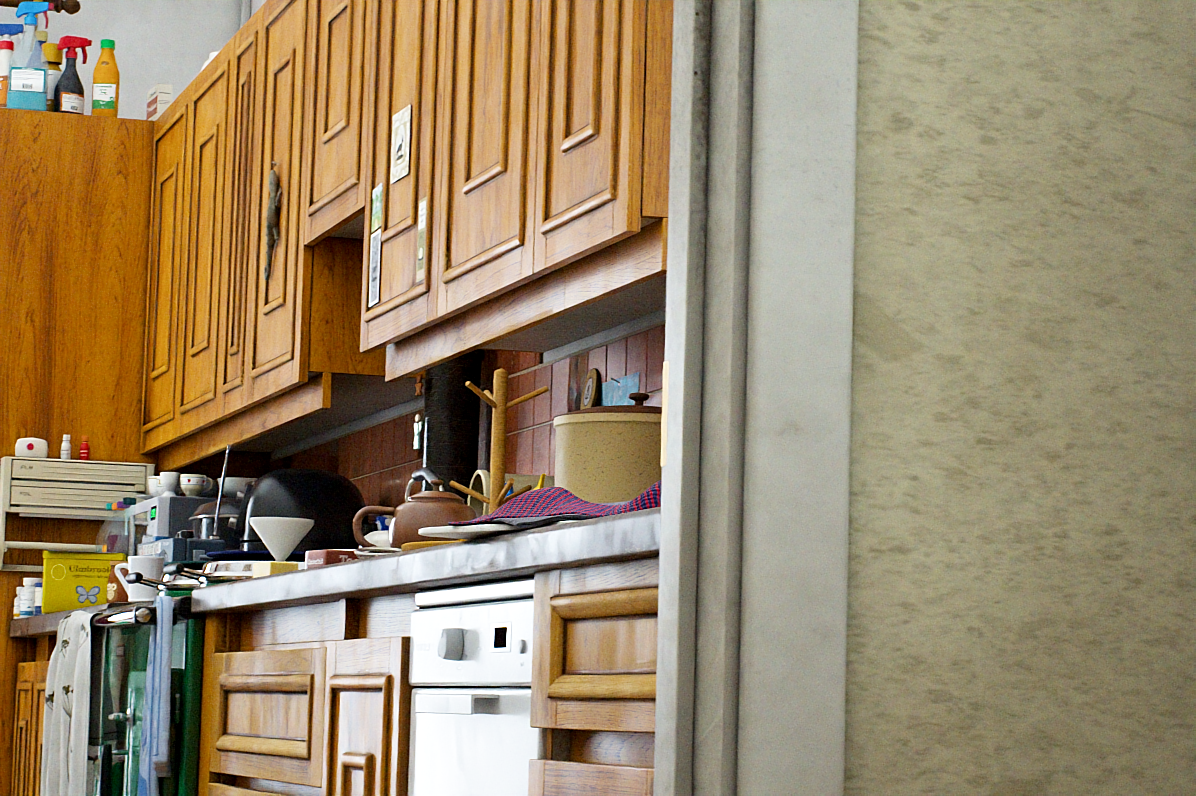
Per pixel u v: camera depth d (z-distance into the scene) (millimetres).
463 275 4896
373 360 6150
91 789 6847
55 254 7996
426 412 5968
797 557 1741
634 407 4492
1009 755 1785
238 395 6714
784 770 1727
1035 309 1817
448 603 3787
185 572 5519
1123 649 1814
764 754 1724
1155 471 1831
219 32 8779
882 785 1759
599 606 3126
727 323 1767
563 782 3220
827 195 1768
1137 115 1850
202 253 7273
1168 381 1839
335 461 7315
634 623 3047
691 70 1820
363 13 5706
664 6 4129
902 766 1764
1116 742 1806
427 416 5963
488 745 3557
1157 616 1822
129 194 8070
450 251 4990
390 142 5446
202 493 7478
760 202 1756
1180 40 1864
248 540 6706
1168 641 1823
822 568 1745
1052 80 1835
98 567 7255
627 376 5159
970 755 1778
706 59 1822
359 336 6146
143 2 8721
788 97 1766
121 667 6038
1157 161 1851
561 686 3230
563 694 3223
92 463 7909
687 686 1781
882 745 1762
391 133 5448
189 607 5307
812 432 1751
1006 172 1820
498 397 4763
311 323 6119
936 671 1776
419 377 5963
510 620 3484
